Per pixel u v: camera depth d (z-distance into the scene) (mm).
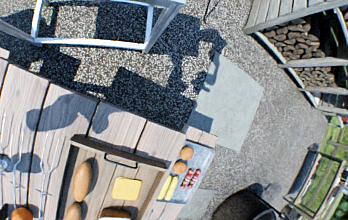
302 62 1250
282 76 1655
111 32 1006
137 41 1075
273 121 1713
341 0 437
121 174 413
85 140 362
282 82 1670
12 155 310
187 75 1239
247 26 1260
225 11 1258
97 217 418
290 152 2041
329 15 960
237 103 1447
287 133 1895
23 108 309
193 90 1277
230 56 1345
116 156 364
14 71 287
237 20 1314
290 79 1730
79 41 833
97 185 395
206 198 1546
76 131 364
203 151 871
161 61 1155
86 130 373
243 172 1678
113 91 1082
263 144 1716
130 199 428
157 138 438
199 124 1342
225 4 1247
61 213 369
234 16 1297
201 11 1186
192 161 859
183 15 1145
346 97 1503
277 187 2120
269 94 1607
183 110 1278
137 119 411
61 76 946
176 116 1267
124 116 399
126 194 421
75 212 345
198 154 863
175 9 420
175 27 1143
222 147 1484
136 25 1051
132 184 422
